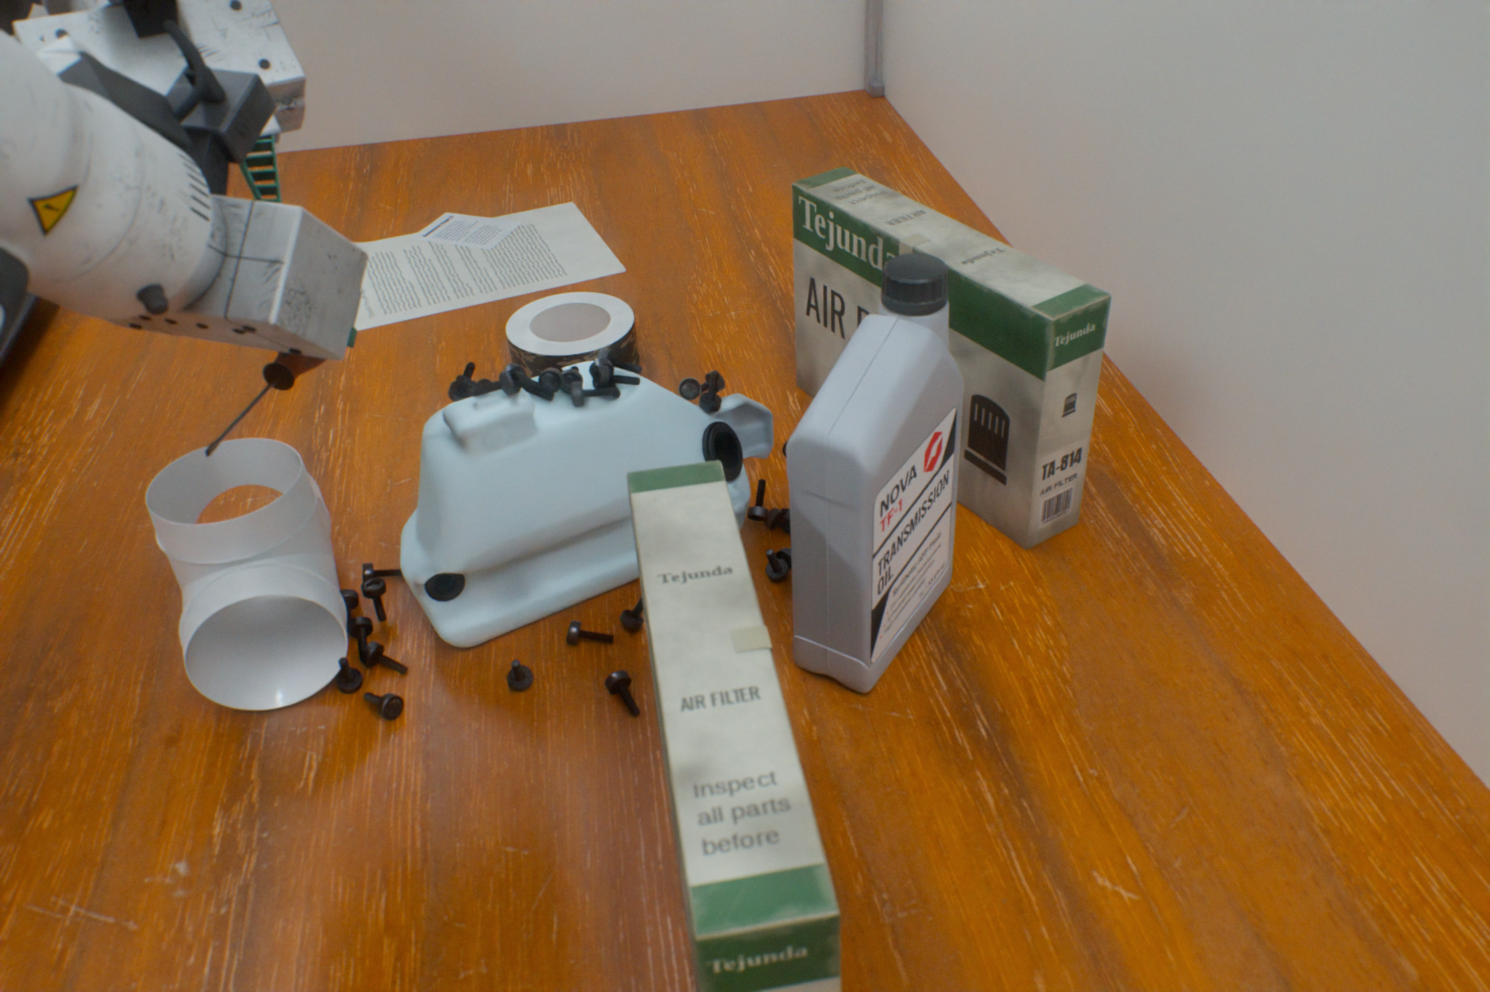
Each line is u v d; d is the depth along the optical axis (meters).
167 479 0.836
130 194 0.511
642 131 1.686
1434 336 0.723
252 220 0.588
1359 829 0.719
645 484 0.684
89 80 0.531
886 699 0.814
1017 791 0.750
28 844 0.754
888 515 0.750
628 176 1.561
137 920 0.706
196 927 0.701
